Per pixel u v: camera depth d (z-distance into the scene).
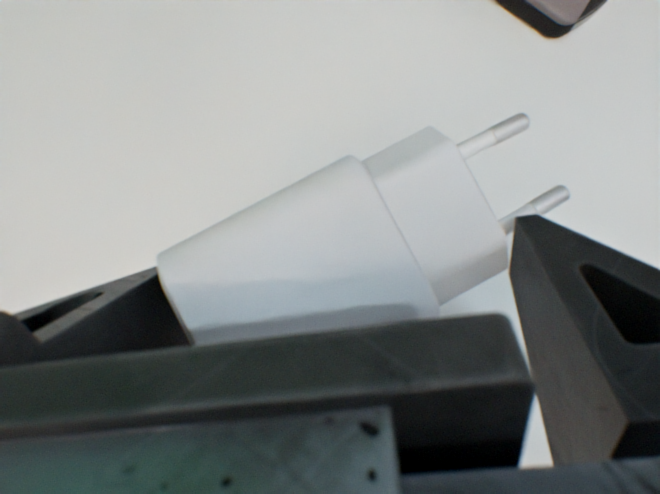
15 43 0.231
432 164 0.090
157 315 0.090
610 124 0.214
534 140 0.215
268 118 0.221
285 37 0.226
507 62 0.220
